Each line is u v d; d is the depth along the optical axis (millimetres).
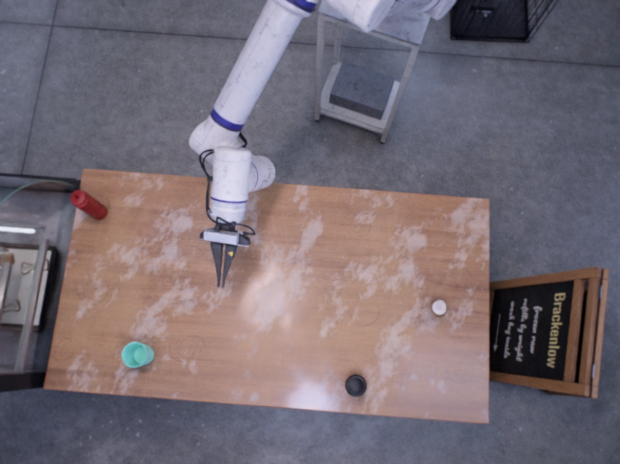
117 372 1704
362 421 2532
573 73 2951
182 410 2537
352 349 1726
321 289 1769
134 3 3029
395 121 2878
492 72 2948
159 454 2492
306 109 2890
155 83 2918
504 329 2371
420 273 1784
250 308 1753
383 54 2968
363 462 2491
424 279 1779
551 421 2539
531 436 2523
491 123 2880
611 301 2669
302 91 2914
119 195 1837
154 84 2917
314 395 1693
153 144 2838
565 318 2016
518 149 2848
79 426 2517
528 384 2109
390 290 1770
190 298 1759
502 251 2722
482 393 1698
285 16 1333
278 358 1718
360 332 1739
